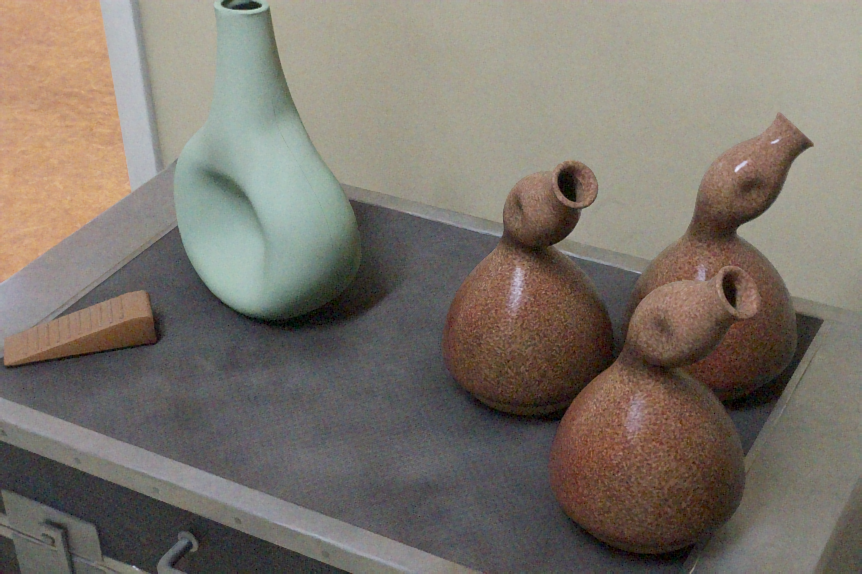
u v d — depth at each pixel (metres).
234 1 1.167
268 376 1.193
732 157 1.077
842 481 1.063
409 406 1.154
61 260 1.352
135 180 1.828
